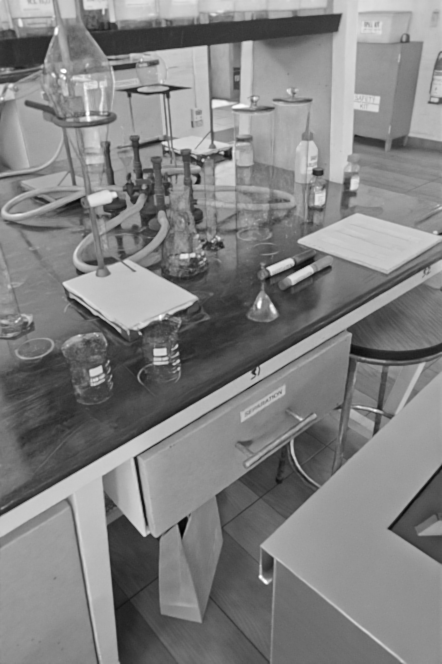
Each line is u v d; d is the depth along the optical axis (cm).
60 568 69.7
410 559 39.5
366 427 162.4
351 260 95.6
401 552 40.0
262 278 90.2
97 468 61.6
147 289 84.0
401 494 44.6
